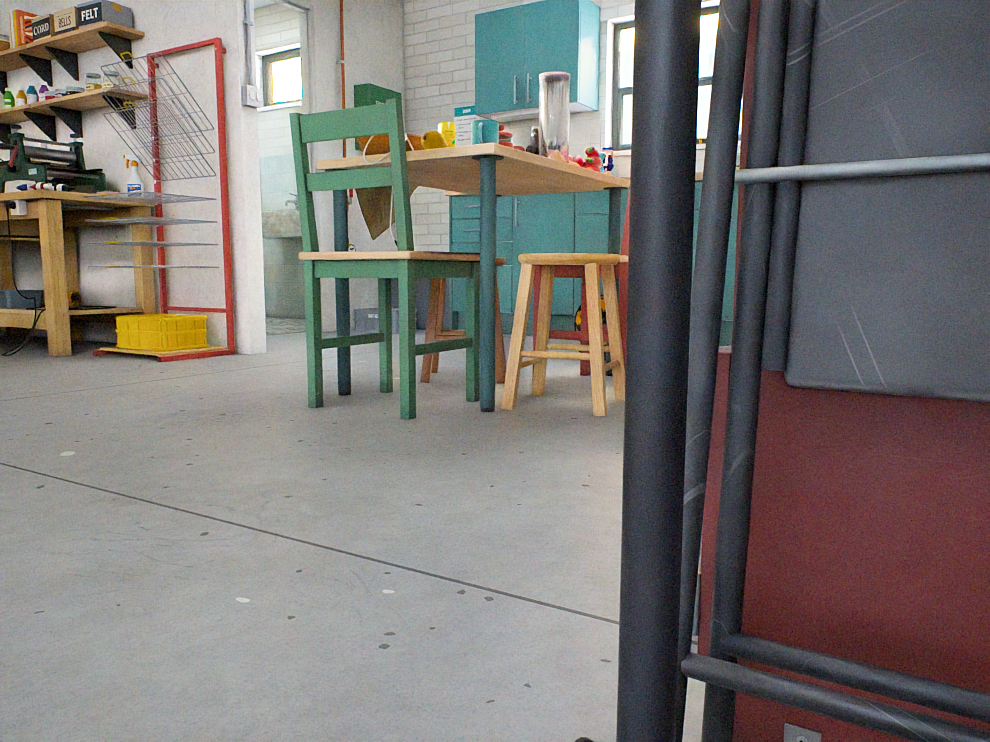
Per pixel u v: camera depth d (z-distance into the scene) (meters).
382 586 0.966
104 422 2.006
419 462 1.595
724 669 0.486
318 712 0.689
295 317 6.389
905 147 0.469
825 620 0.593
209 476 1.481
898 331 0.467
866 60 0.482
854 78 0.485
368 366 3.210
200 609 0.899
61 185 3.547
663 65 0.281
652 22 0.281
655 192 0.288
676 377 0.297
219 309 3.655
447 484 1.431
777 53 0.504
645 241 0.292
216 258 3.699
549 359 3.488
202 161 3.675
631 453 0.306
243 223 3.573
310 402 2.229
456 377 2.883
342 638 0.829
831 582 0.588
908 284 0.465
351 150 5.134
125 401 2.331
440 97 5.407
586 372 2.932
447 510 1.275
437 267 2.127
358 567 1.028
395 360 3.430
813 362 0.491
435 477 1.479
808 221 0.496
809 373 0.492
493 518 1.234
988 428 0.523
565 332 2.582
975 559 0.535
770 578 0.612
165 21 3.704
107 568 1.022
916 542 0.554
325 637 0.831
